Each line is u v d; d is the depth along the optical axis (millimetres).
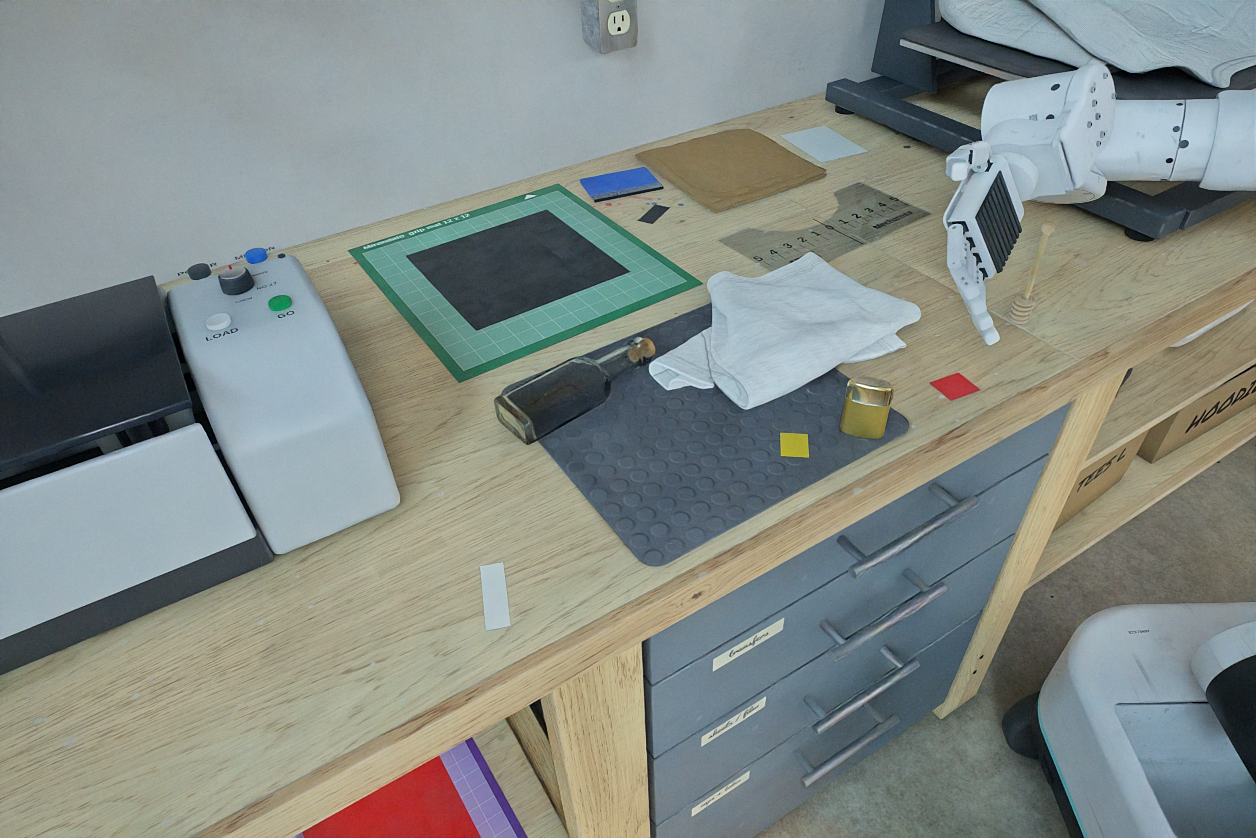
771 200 1070
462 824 1106
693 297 902
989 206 721
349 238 1037
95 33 811
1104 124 760
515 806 1123
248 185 966
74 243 903
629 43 1072
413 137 1039
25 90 807
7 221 859
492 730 1208
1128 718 1042
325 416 583
